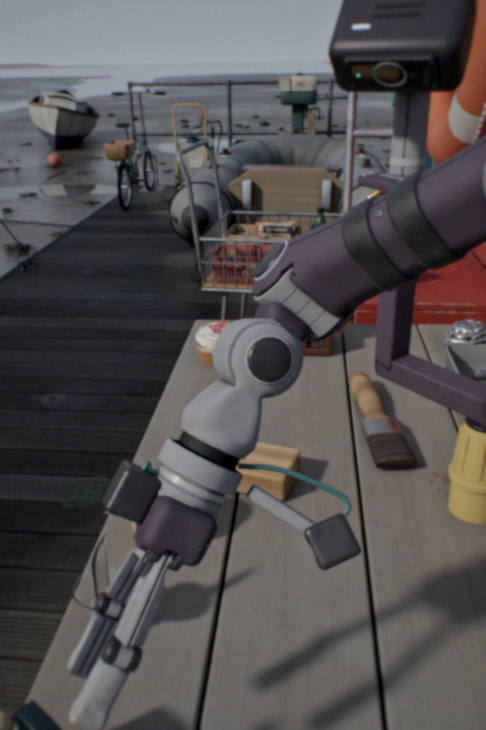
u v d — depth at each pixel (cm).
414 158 54.5
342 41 46.8
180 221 362.0
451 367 88.3
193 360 97.9
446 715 44.4
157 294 396.1
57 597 172.6
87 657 37.9
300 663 48.5
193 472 34.6
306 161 527.1
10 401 273.5
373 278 33.3
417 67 45.5
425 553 59.0
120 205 608.5
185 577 56.8
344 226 32.9
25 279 428.5
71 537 194.3
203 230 360.9
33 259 459.0
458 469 62.0
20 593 174.1
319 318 36.1
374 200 33.0
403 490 67.6
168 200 664.2
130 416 260.2
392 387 88.8
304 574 56.9
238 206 387.5
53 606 169.7
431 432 78.0
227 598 54.5
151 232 540.9
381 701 47.7
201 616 52.7
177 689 46.6
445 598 54.0
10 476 223.7
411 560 58.2
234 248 283.1
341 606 53.5
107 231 546.7
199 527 34.2
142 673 47.9
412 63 45.3
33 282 422.3
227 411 35.1
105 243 510.1
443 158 132.4
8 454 236.4
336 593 54.8
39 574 180.5
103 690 33.0
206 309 370.9
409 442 76.0
